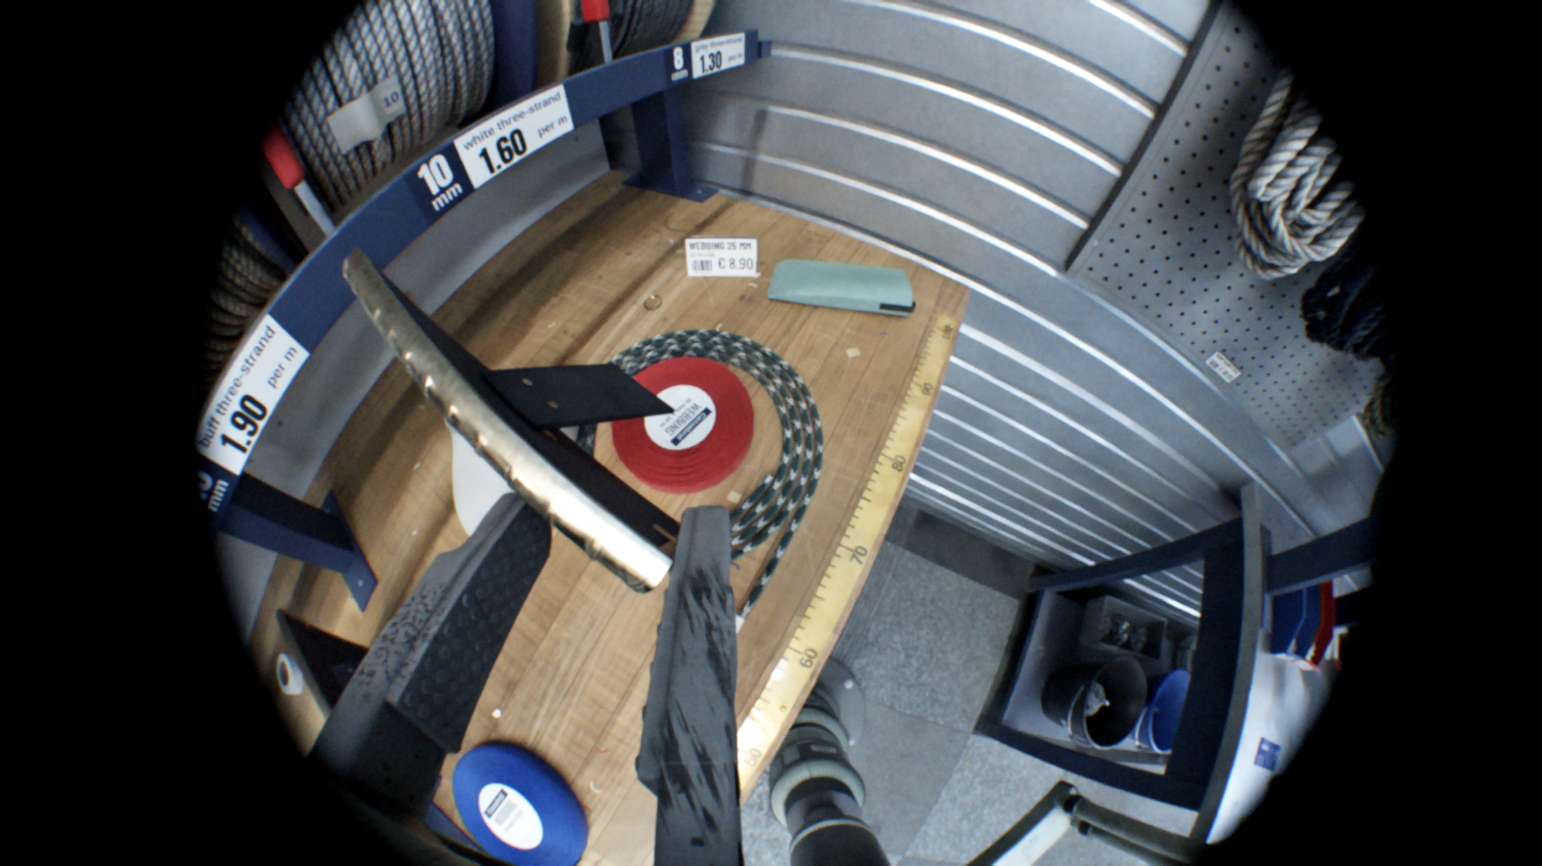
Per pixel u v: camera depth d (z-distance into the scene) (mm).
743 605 287
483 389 85
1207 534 498
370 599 224
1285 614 237
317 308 95
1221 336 305
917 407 397
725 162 542
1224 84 118
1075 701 688
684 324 429
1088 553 951
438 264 394
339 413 301
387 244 126
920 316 466
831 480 352
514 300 436
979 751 856
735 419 347
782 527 328
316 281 89
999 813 724
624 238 506
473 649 51
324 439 281
